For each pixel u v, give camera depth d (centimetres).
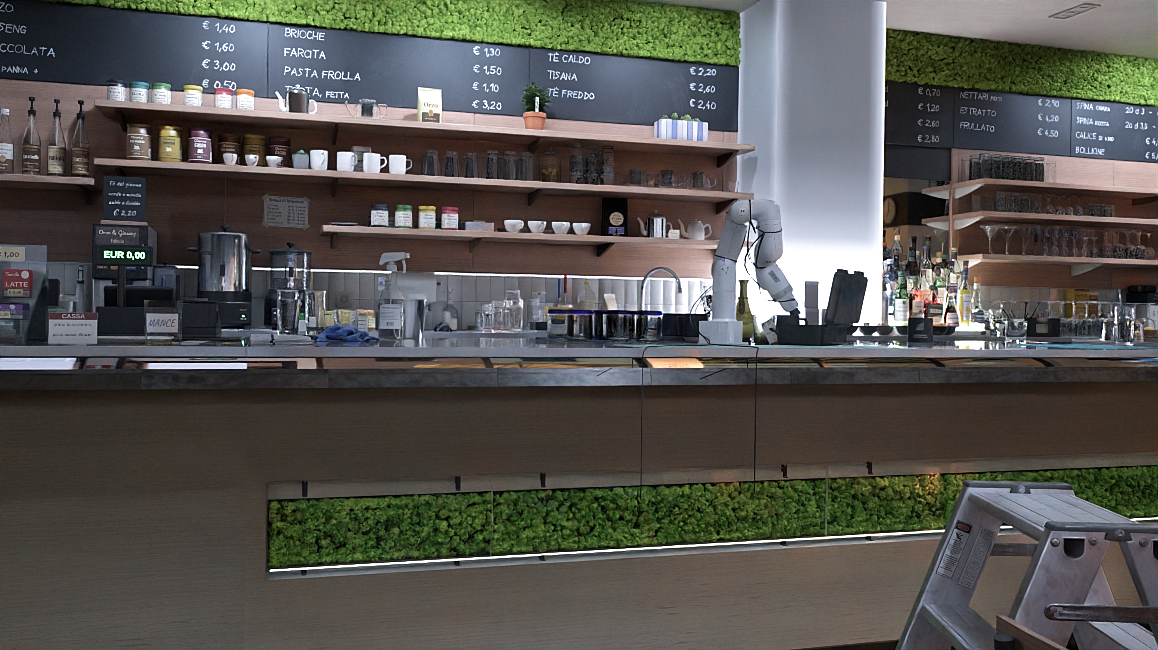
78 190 463.6
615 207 524.3
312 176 470.7
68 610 248.9
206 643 255.5
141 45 470.5
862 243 534.3
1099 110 634.8
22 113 456.7
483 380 267.9
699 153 547.9
